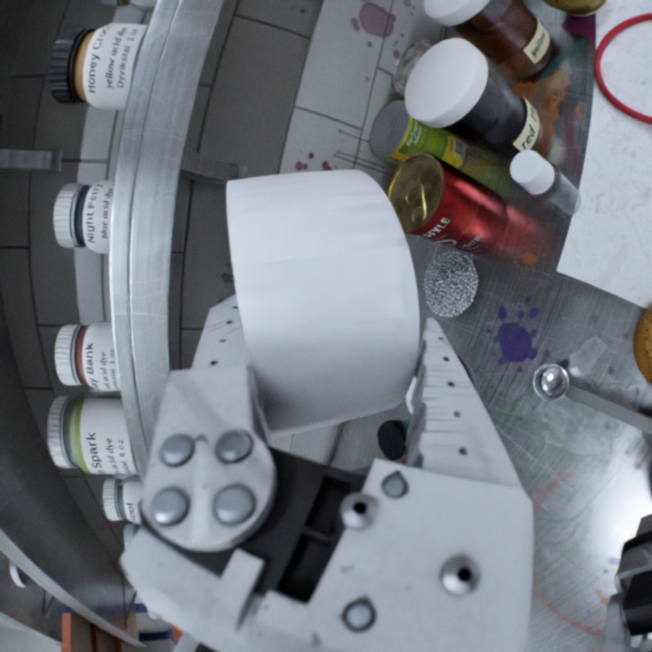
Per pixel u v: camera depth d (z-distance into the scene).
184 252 0.319
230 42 0.226
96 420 0.219
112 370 0.191
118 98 0.119
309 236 0.074
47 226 0.229
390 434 0.420
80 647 0.431
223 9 0.201
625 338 0.162
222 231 0.326
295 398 0.080
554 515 0.195
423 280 0.384
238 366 0.058
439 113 0.188
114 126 0.222
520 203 0.250
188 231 0.308
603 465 0.165
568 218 0.205
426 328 0.091
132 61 0.103
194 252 0.322
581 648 0.110
